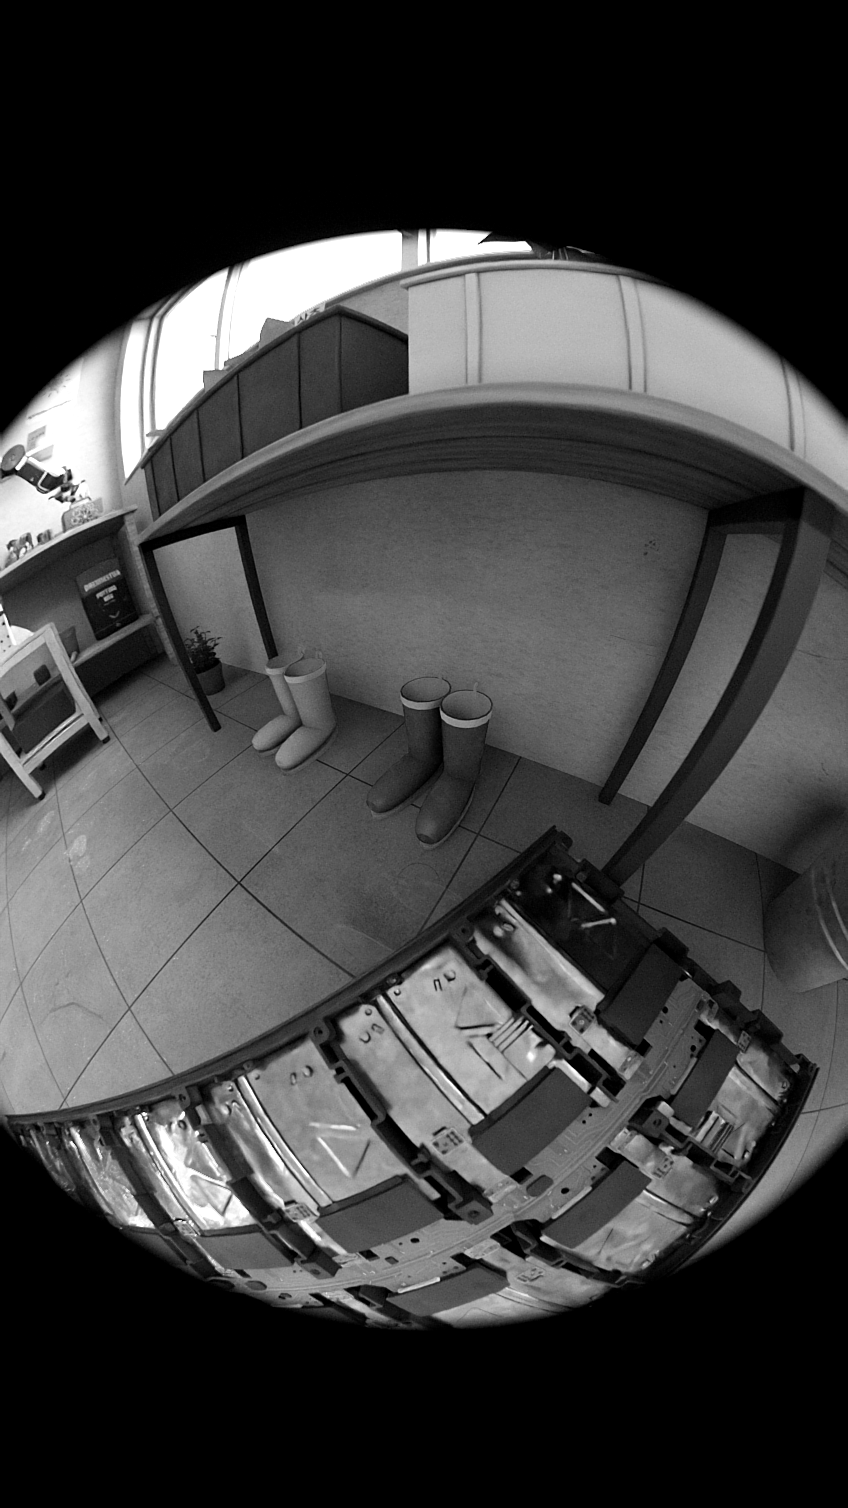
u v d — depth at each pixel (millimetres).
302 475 277
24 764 494
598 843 507
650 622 368
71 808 547
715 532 210
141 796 585
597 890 318
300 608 709
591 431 117
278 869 475
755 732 354
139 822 530
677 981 216
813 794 320
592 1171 109
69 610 783
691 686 387
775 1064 118
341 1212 86
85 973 285
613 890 297
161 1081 135
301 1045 202
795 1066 99
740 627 288
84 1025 221
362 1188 112
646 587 340
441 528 430
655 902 419
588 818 547
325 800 582
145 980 313
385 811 532
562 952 259
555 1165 122
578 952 261
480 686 609
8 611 453
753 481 77
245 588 757
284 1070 184
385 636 644
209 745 715
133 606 983
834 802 290
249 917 413
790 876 404
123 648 1158
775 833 410
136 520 774
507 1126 149
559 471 260
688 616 298
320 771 640
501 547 410
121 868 446
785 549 79
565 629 449
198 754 690
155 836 507
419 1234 76
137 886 425
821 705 249
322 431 152
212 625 981
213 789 603
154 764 668
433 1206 97
